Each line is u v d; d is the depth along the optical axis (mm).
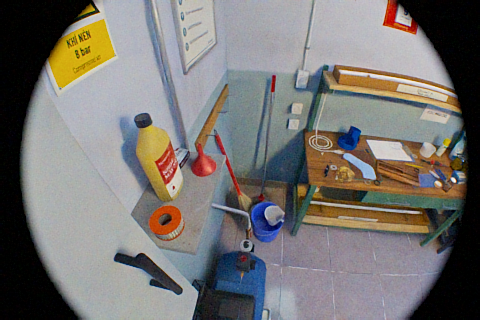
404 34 972
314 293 1439
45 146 108
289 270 1571
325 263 1601
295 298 1420
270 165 1931
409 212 1680
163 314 302
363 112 1388
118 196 437
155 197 519
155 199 515
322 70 1217
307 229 1827
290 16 1045
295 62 1228
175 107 606
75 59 276
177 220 432
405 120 1362
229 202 2026
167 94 606
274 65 1264
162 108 588
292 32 1105
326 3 963
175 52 615
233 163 1991
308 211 1694
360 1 915
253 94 1433
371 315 1292
